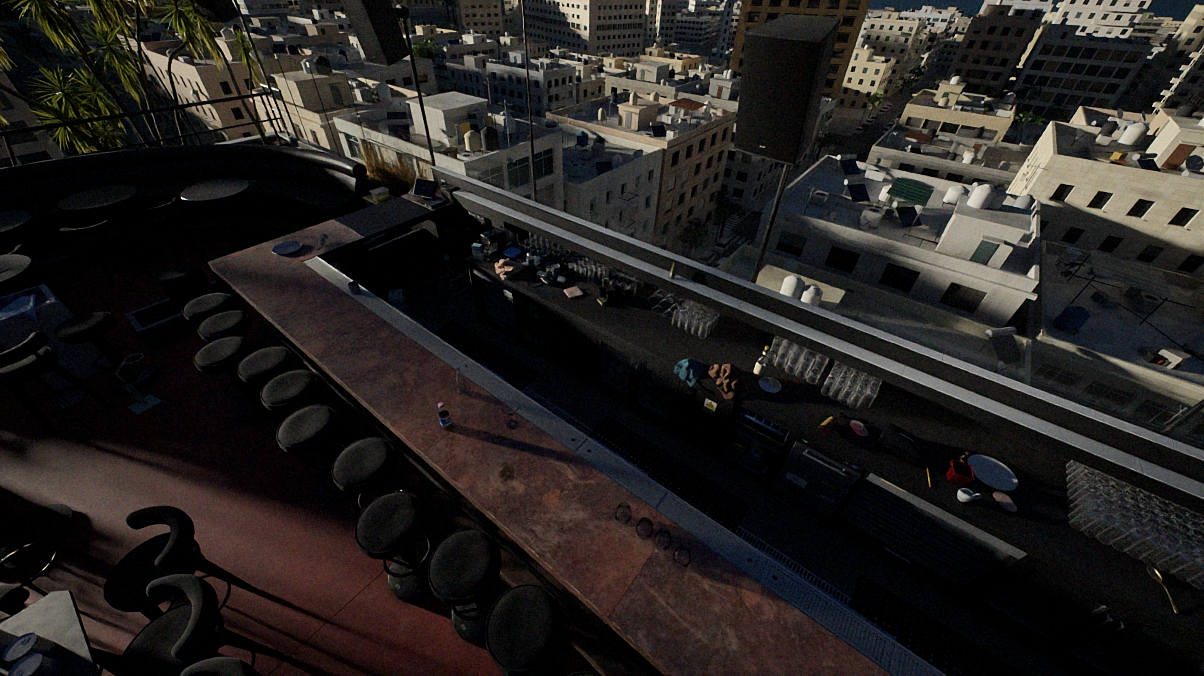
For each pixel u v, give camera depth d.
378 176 6.635
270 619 2.996
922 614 3.087
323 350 3.444
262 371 3.691
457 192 5.498
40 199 6.185
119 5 6.780
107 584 2.437
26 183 6.077
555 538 2.350
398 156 6.146
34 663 1.875
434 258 5.999
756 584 2.192
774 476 3.662
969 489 2.830
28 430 4.143
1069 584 2.566
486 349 5.119
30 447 4.001
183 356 4.945
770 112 2.717
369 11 4.586
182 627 2.276
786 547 3.432
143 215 6.624
